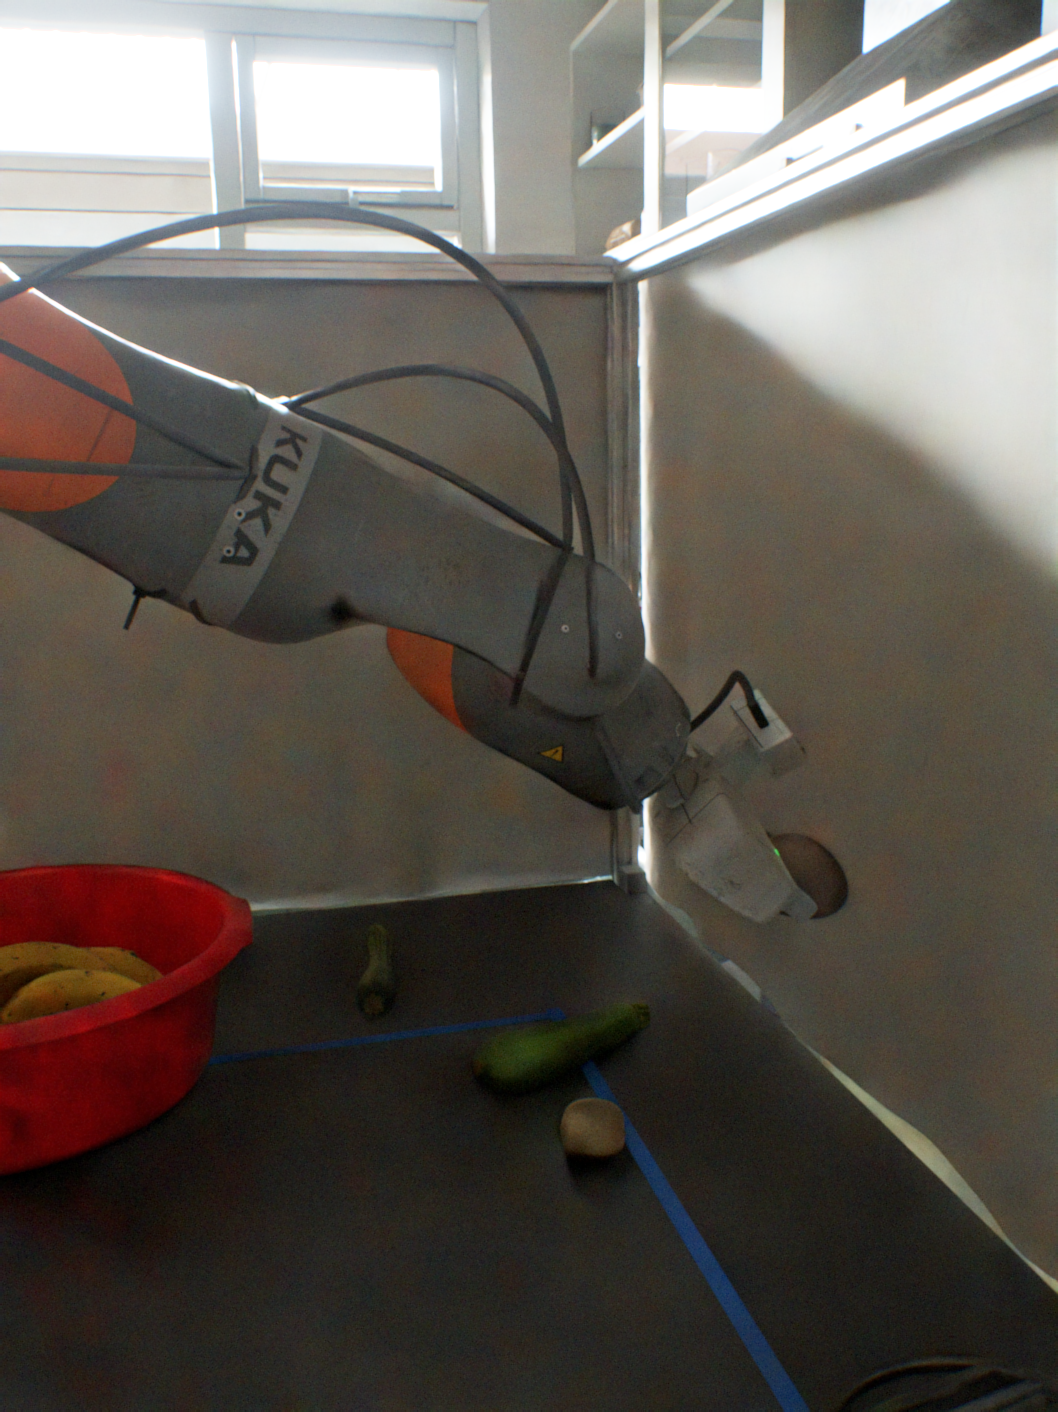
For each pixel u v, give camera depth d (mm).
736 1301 786
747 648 1216
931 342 881
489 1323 771
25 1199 912
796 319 1058
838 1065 1077
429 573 708
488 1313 780
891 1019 997
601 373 1458
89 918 1224
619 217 2949
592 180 2917
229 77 2821
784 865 820
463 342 1413
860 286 959
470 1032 1161
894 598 949
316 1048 1135
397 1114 1019
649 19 2332
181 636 1401
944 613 892
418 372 688
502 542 727
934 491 892
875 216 935
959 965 901
